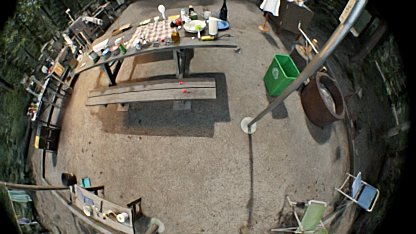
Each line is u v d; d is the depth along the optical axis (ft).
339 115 3.063
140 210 3.877
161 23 3.840
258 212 3.556
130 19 9.273
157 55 6.491
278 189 3.779
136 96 3.938
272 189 3.811
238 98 5.205
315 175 3.648
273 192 3.770
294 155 4.155
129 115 5.328
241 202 3.803
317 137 4.237
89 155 4.777
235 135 4.698
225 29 3.403
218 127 4.855
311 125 4.476
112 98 4.028
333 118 3.225
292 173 3.910
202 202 3.932
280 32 6.938
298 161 4.038
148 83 4.073
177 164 4.492
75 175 4.397
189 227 3.578
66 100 6.381
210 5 8.746
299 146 4.248
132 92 4.013
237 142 4.602
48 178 4.185
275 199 3.647
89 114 5.606
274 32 6.903
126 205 3.026
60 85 7.024
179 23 3.524
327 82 4.002
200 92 3.787
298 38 6.504
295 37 6.786
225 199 3.911
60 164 4.609
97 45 3.986
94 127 5.282
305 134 4.381
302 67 4.480
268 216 3.417
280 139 4.462
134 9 10.540
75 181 4.161
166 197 4.070
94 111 5.630
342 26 0.412
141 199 4.046
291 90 1.941
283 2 4.517
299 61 4.380
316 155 3.963
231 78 5.570
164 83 4.008
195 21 3.391
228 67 5.804
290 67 4.051
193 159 4.519
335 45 0.681
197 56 6.189
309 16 4.168
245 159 4.359
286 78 3.670
